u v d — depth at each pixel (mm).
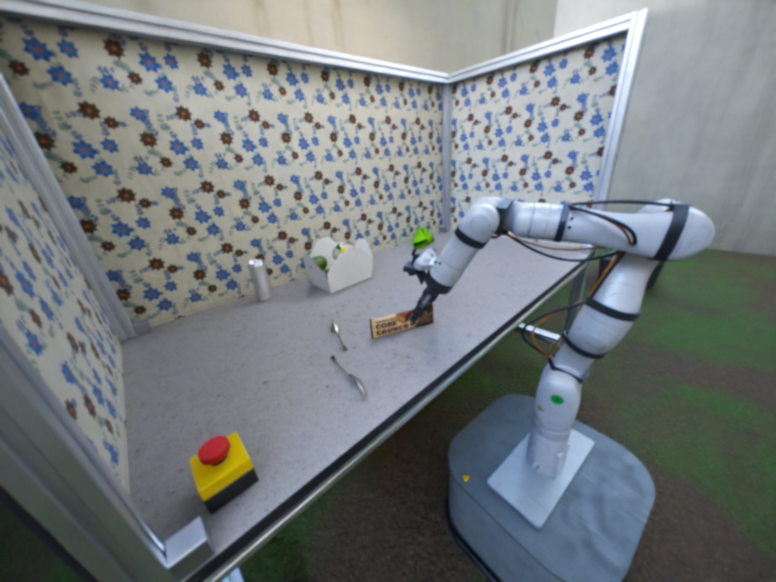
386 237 1542
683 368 1557
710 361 1589
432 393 649
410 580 858
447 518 978
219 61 886
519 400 1069
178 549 339
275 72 995
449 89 1533
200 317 979
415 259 715
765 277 2442
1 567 968
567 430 730
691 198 3122
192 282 988
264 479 445
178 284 962
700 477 1054
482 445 915
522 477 807
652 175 3279
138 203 844
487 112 1444
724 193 2945
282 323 895
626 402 1383
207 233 981
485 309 877
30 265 456
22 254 445
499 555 770
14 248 426
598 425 1282
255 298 1091
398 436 1310
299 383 638
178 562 331
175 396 631
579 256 1233
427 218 1727
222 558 368
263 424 542
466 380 1602
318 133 1150
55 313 469
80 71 711
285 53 966
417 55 1529
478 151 1545
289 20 1077
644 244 484
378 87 1279
